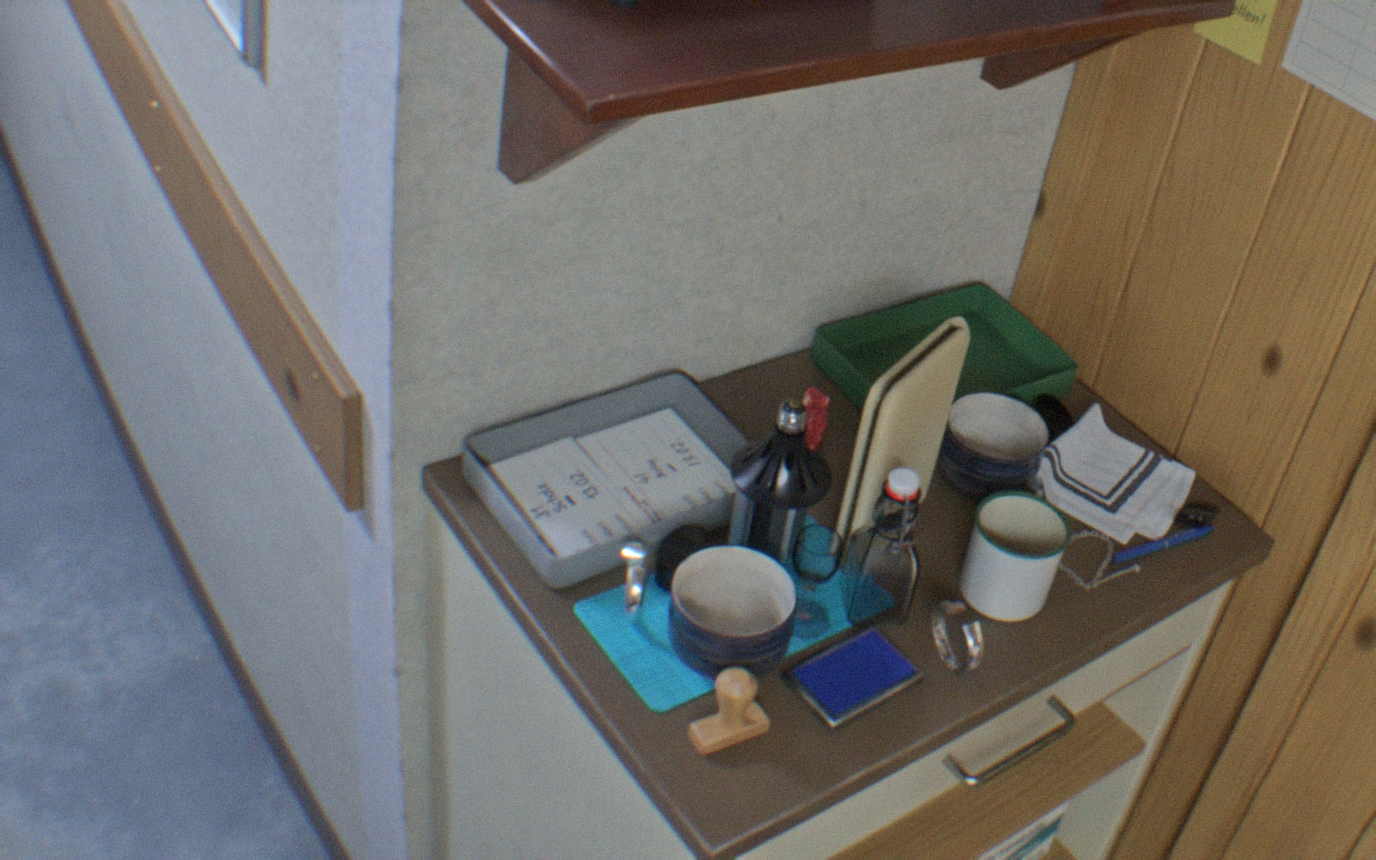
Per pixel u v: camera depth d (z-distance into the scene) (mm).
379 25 1062
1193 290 1618
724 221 1383
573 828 1187
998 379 1588
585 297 1302
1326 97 1455
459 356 1228
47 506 2147
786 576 1156
